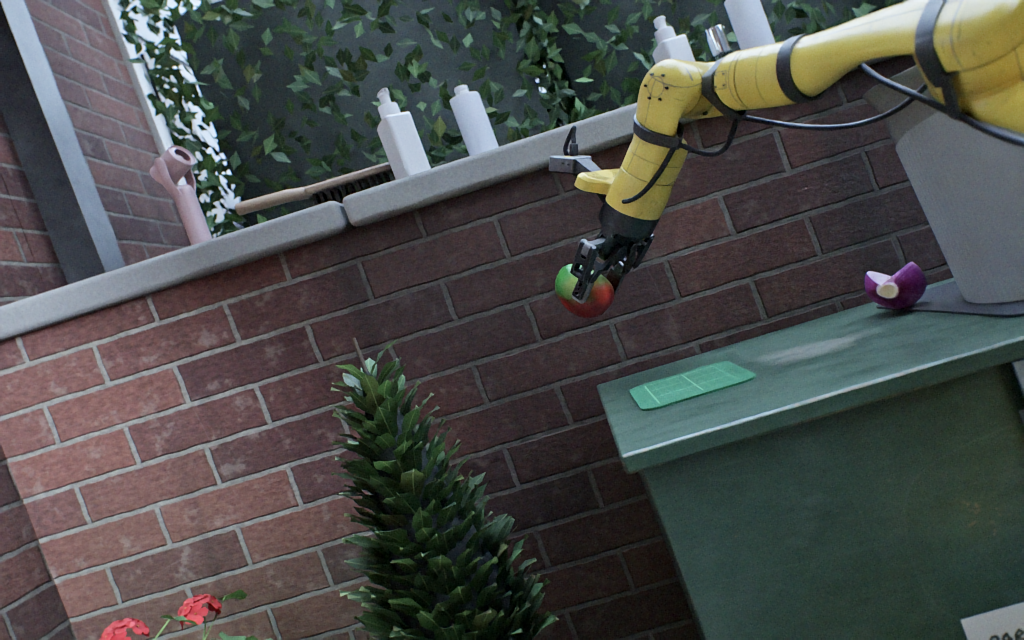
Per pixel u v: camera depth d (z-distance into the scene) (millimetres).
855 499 686
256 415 1217
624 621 1204
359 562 972
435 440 1024
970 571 684
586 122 1156
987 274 816
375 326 1204
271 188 1562
